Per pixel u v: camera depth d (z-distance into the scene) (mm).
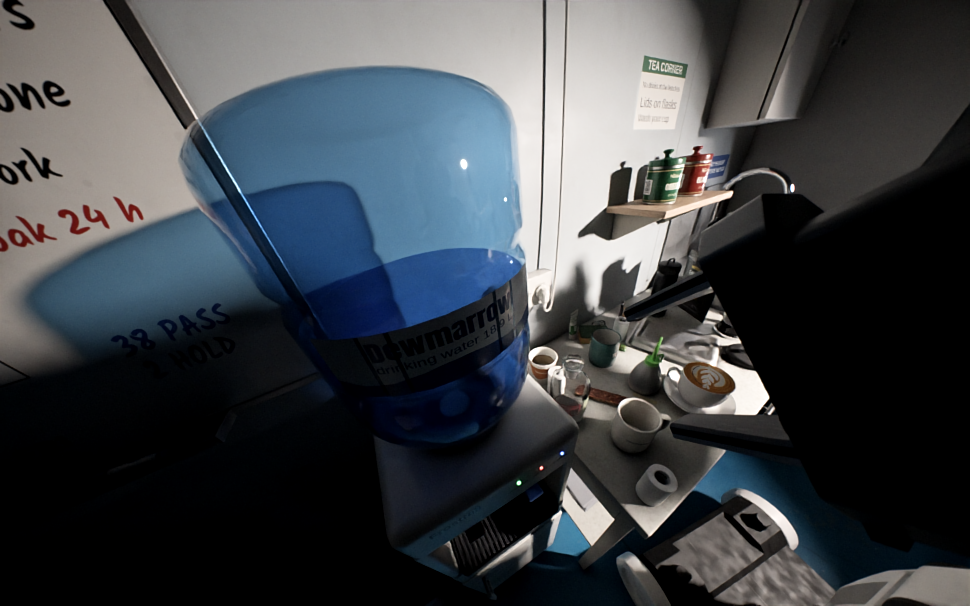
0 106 177
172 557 496
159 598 531
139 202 246
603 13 396
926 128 538
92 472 333
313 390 482
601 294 813
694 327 708
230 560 587
